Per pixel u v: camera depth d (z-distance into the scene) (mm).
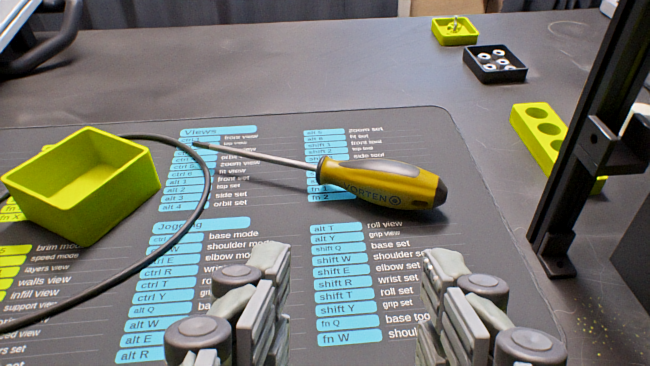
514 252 335
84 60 587
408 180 345
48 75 557
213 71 561
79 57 593
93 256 336
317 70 560
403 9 1669
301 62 577
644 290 301
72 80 547
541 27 653
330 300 306
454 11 1777
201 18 1607
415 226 356
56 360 275
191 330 102
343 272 323
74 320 296
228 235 351
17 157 427
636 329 291
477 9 1779
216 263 330
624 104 255
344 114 478
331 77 547
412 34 638
